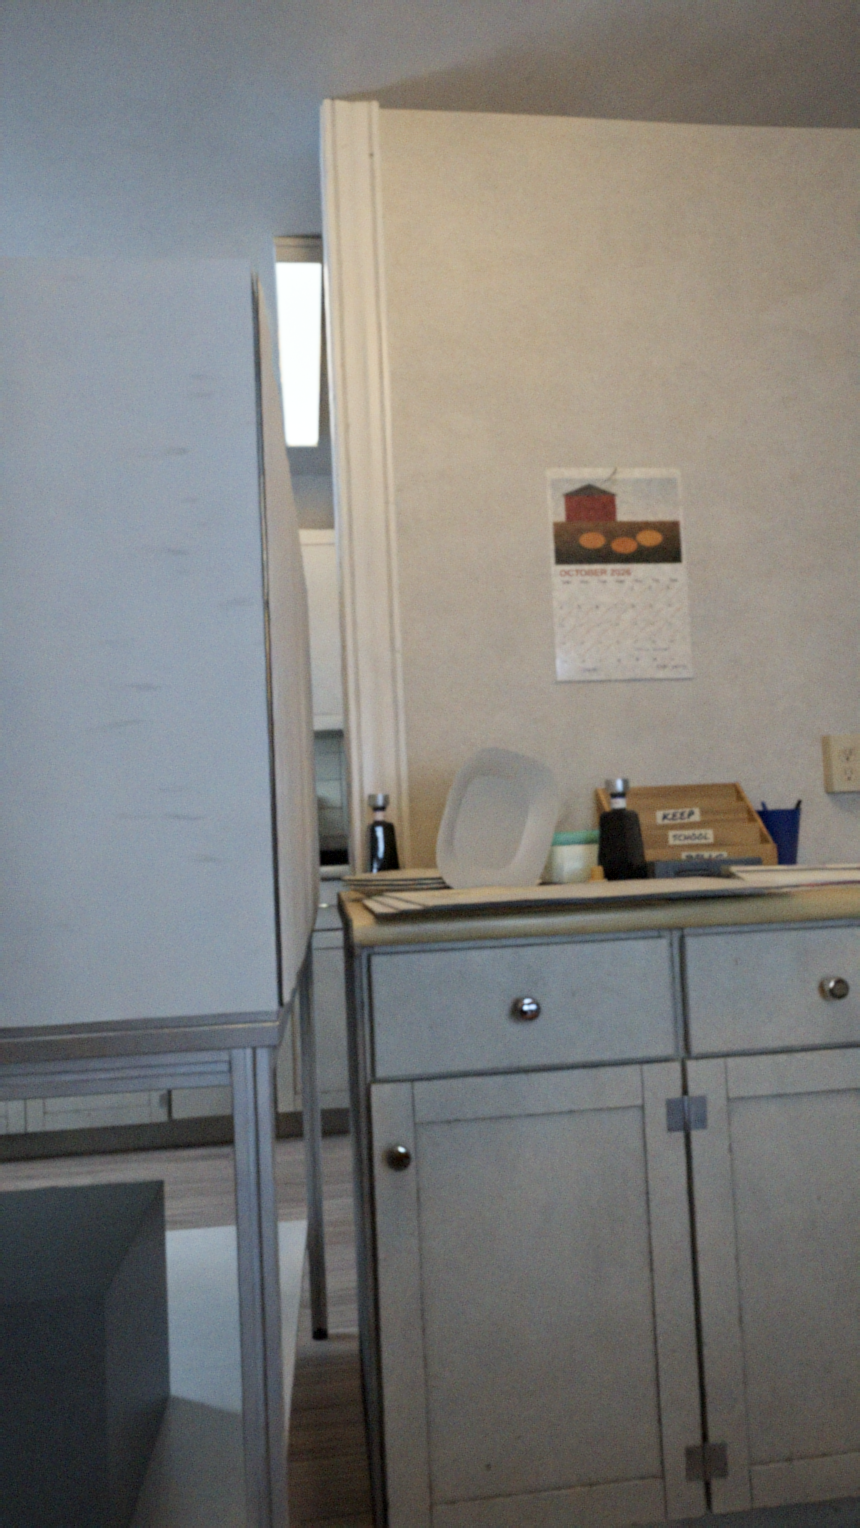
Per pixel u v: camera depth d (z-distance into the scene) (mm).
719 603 2114
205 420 926
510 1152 1380
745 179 2176
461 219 2096
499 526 2068
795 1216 1421
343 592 2004
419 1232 1359
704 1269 1397
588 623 2074
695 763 2088
